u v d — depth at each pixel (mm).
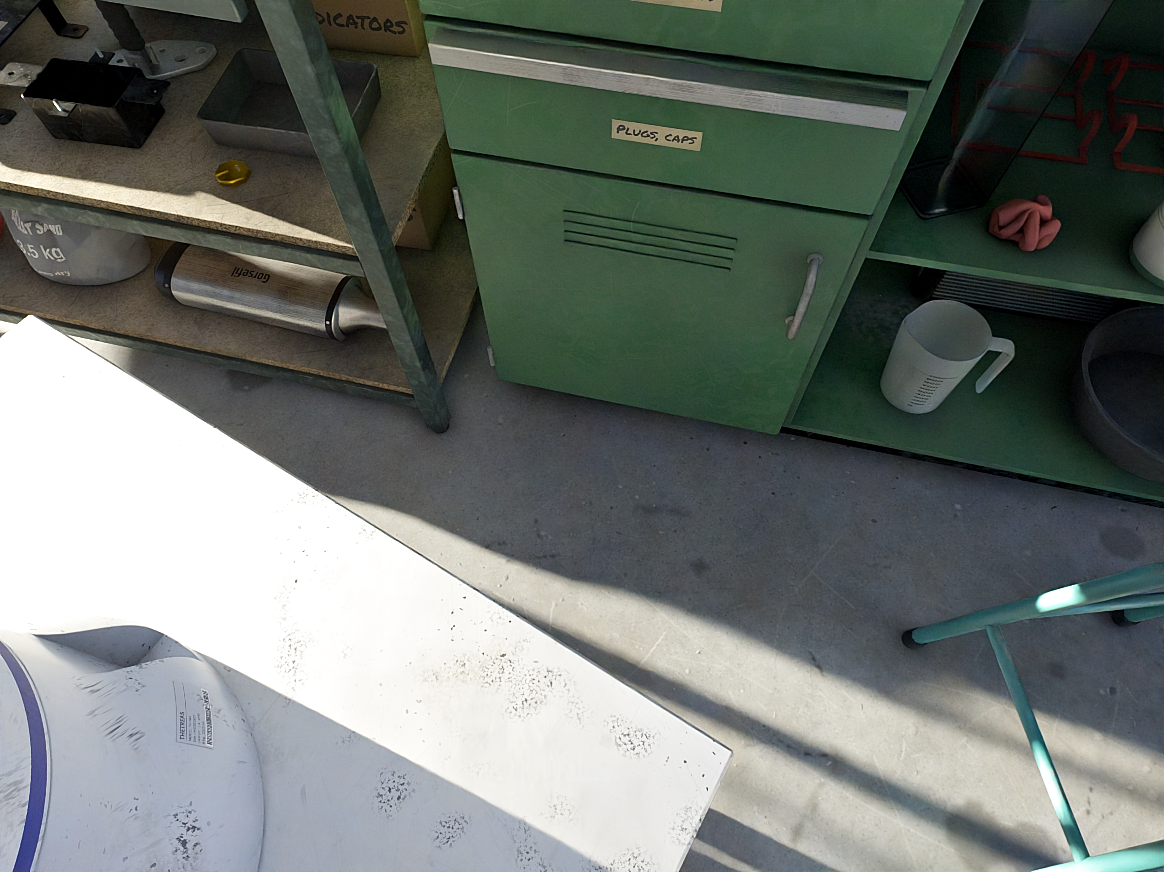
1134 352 1216
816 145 715
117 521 377
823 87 655
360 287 1267
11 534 374
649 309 982
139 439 399
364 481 1259
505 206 884
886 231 875
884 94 649
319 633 348
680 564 1178
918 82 649
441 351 1239
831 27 619
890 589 1154
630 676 1097
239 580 361
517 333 1102
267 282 1215
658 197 816
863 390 1197
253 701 334
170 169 995
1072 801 1011
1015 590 1150
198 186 979
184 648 334
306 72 700
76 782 233
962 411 1175
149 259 1341
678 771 317
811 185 755
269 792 316
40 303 1301
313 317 1198
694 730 324
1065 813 832
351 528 373
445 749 322
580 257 928
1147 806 1008
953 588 1153
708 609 1143
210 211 957
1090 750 1041
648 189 810
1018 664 1097
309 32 678
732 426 1298
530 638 345
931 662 1100
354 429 1308
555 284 985
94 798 239
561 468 1264
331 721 329
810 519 1211
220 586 359
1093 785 1020
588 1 650
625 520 1216
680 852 302
